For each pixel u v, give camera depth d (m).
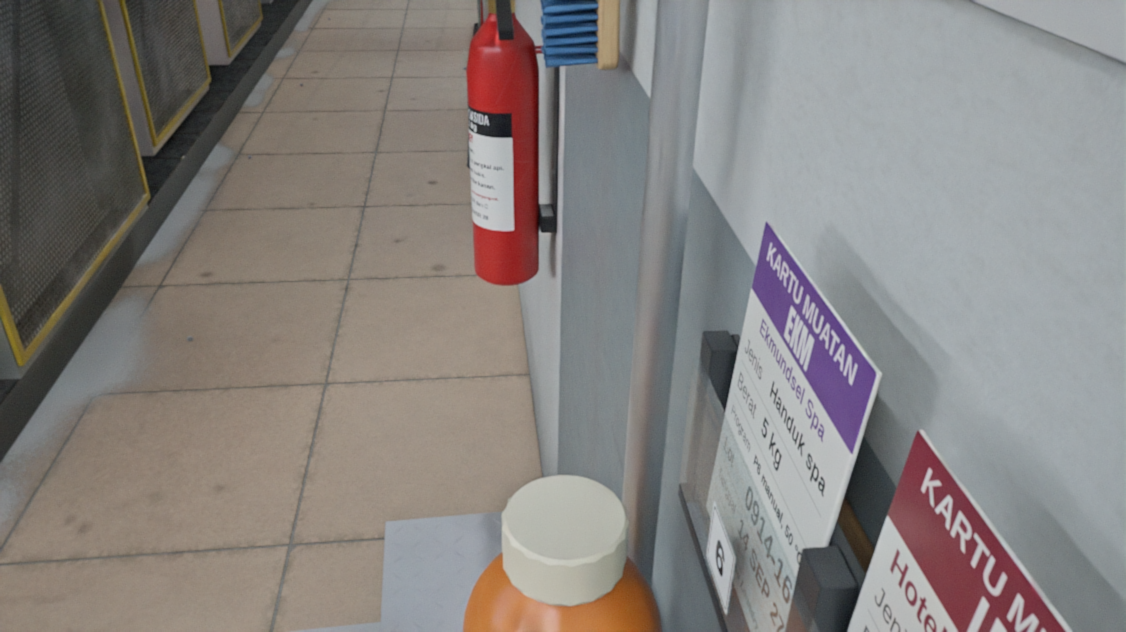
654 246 0.481
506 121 1.366
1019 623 0.189
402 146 4.027
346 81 4.899
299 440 2.202
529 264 1.513
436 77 5.000
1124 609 0.204
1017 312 0.239
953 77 0.266
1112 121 0.202
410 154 3.940
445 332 2.652
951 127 0.268
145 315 2.708
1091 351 0.211
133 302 2.771
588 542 0.372
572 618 0.382
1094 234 0.209
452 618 1.189
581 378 1.235
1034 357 0.233
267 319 2.699
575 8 0.729
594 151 1.023
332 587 1.800
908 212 0.296
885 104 0.309
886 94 0.308
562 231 1.418
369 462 2.134
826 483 0.284
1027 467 0.237
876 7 0.314
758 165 0.446
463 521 1.347
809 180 0.380
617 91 0.852
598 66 0.758
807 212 0.384
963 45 0.260
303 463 2.128
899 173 0.301
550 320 1.713
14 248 2.039
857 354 0.263
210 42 4.349
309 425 2.255
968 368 0.264
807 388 0.299
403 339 2.614
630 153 0.796
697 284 0.575
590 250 1.090
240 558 1.864
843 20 0.341
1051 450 0.227
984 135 0.251
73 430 2.227
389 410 2.314
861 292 0.334
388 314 2.737
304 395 2.366
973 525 0.205
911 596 0.232
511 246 1.478
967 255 0.262
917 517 0.229
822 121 0.364
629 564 0.419
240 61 4.764
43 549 1.880
